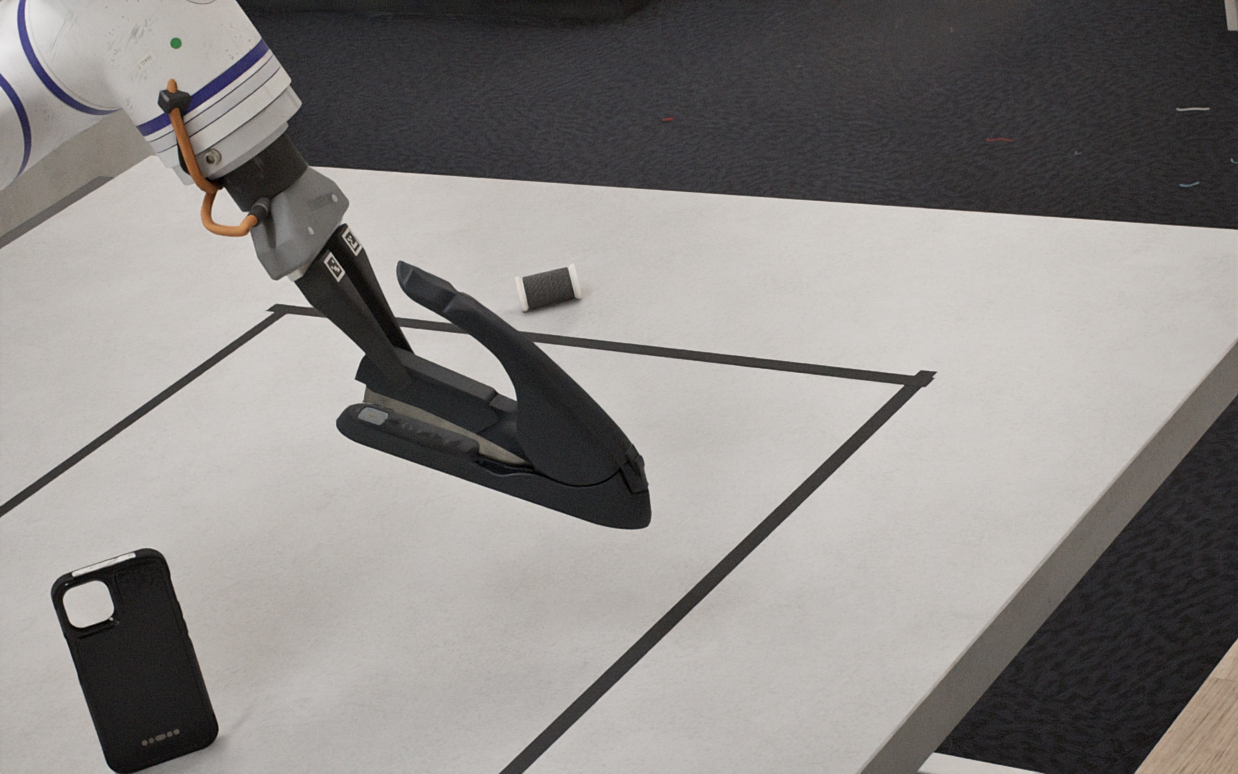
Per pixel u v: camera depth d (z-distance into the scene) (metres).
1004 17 5.213
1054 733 3.177
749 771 1.793
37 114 1.869
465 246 2.644
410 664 1.993
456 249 2.642
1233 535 3.470
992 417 2.143
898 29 5.269
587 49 5.516
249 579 2.152
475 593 2.064
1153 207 4.354
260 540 2.205
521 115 5.266
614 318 2.437
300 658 2.032
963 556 1.973
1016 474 2.059
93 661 1.899
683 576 2.026
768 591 1.984
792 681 1.876
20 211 4.382
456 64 5.593
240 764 1.922
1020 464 2.071
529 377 1.900
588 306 2.470
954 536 1.999
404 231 2.707
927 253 2.426
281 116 1.864
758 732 1.830
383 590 2.095
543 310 2.481
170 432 2.413
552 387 1.902
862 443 2.148
